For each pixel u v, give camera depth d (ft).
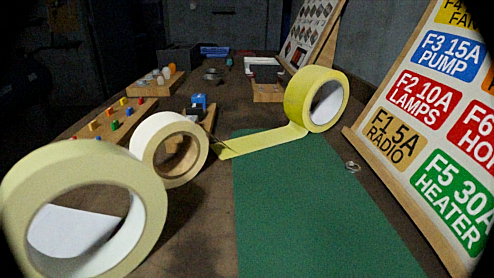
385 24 1.506
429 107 0.821
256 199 0.810
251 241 0.658
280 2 7.609
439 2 0.869
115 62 10.238
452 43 0.775
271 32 8.117
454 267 0.523
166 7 8.094
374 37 1.657
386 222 0.721
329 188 0.871
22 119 8.532
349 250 0.632
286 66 2.802
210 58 3.462
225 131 1.298
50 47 8.479
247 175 0.930
